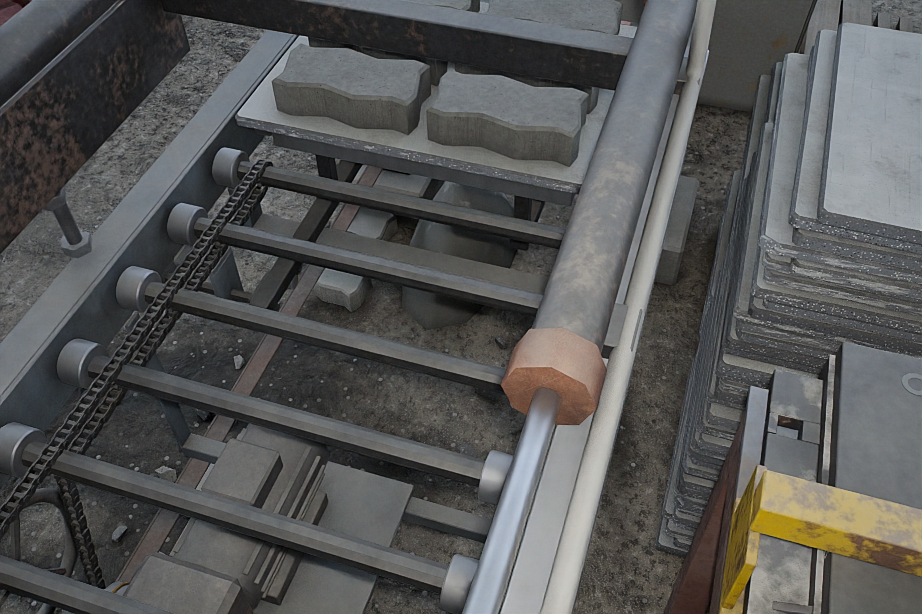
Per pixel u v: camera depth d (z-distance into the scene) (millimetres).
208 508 988
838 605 713
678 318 2127
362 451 1049
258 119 1398
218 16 1217
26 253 2294
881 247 1080
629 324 758
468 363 1117
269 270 1433
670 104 999
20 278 2236
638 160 827
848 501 730
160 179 1317
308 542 962
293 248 1260
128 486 1009
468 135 1331
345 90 1345
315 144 1423
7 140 1017
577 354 667
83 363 1114
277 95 1387
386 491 1427
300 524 974
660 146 949
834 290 1147
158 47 1252
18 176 1047
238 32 2978
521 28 1105
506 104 1317
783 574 773
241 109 1415
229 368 2041
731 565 807
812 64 1319
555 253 2276
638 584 1689
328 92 1358
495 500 1005
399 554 950
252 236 1274
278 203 2412
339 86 1352
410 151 1344
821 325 1185
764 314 1202
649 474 1847
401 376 2021
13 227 1058
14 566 944
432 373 1126
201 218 1299
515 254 2274
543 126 1282
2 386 1068
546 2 1507
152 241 1281
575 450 701
